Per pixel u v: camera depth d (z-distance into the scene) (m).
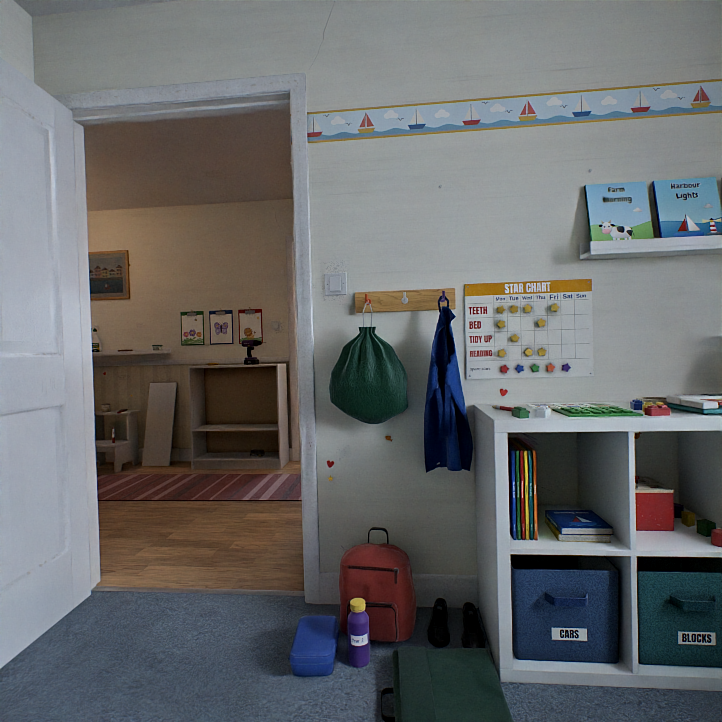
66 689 1.348
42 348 1.658
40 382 1.632
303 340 1.756
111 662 1.462
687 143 1.617
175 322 4.243
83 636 1.603
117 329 4.301
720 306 1.617
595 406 1.529
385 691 1.294
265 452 4.144
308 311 1.748
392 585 1.504
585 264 1.660
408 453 1.737
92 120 1.894
